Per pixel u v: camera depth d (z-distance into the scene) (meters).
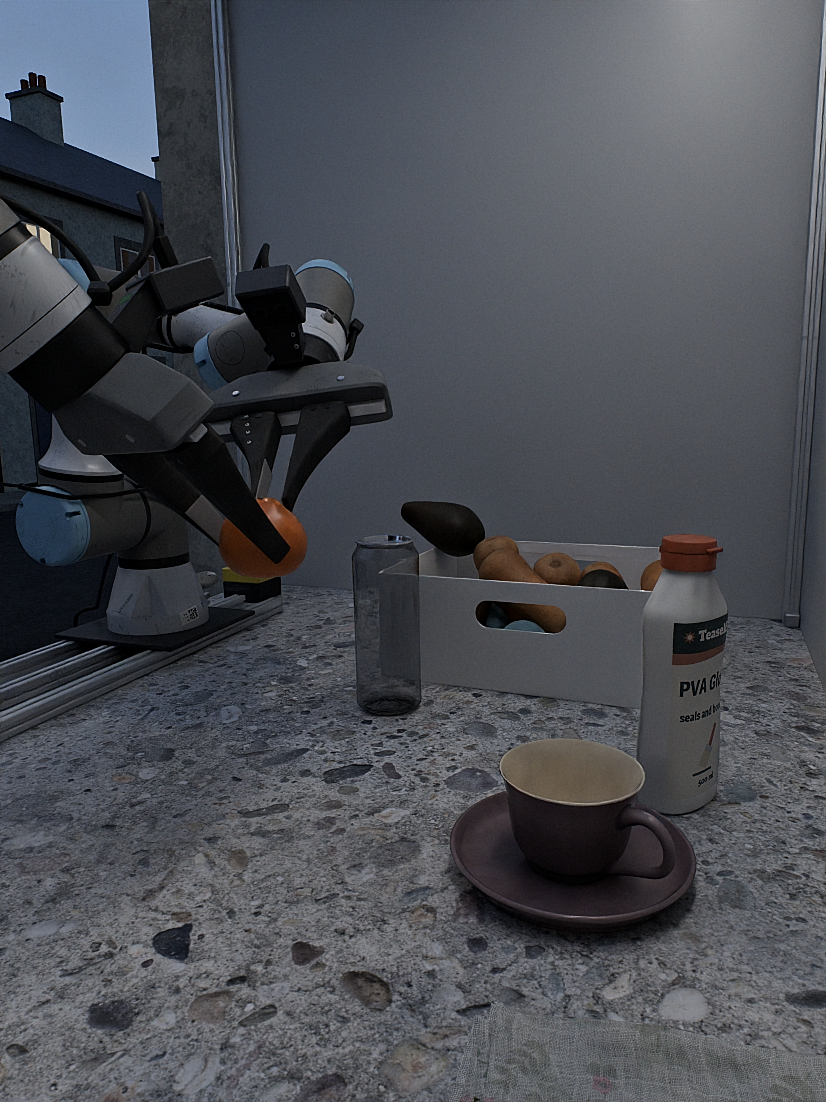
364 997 0.387
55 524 0.822
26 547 0.843
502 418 1.156
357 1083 0.337
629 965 0.406
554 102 1.054
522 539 1.178
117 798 0.596
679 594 0.532
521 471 1.160
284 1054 0.353
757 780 0.605
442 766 0.640
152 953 0.422
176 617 0.963
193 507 0.512
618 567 0.986
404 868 0.497
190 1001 0.387
